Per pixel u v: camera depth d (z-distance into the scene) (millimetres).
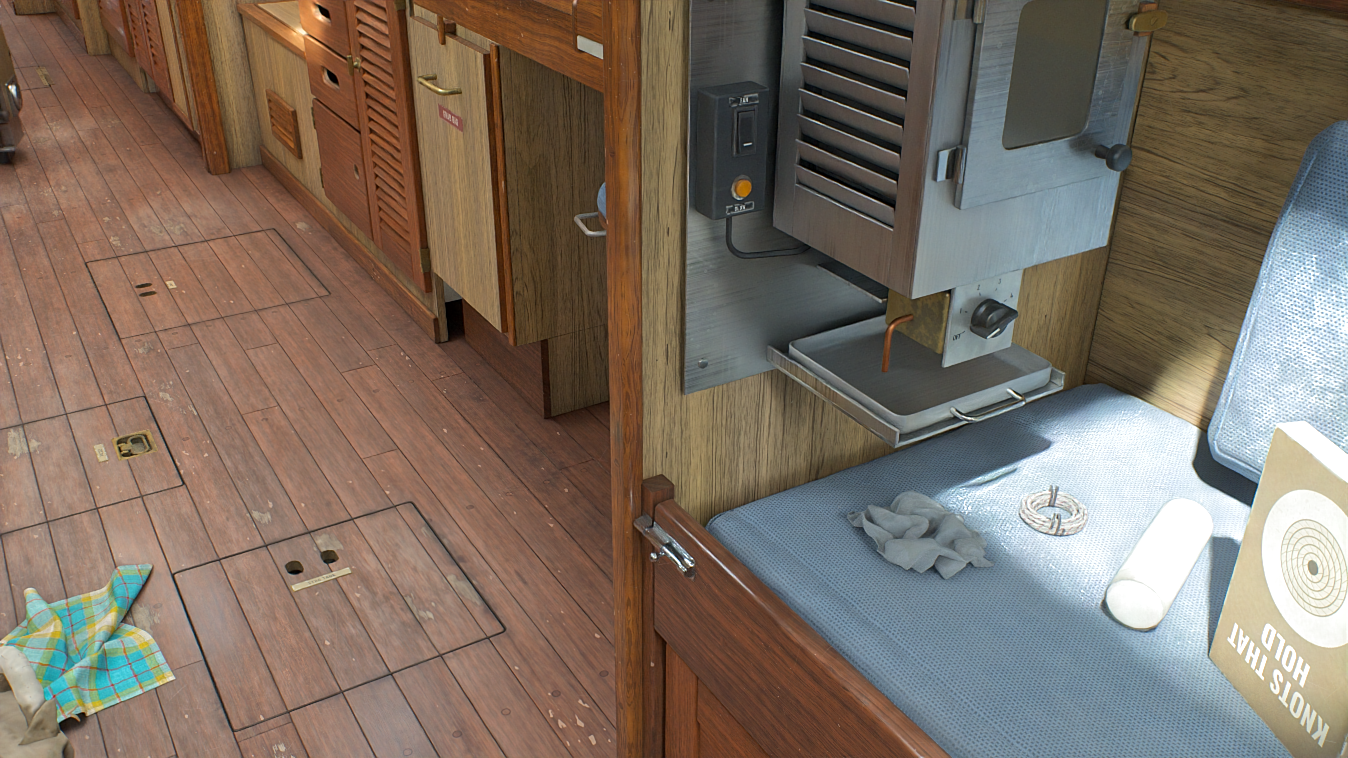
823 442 1290
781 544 1123
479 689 1570
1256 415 1096
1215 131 1260
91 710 1527
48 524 1891
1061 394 1390
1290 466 861
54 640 1595
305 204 3145
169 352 2420
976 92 874
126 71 4435
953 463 1247
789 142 1033
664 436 1162
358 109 2509
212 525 1891
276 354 2417
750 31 1000
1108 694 942
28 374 2331
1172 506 1092
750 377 1191
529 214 1997
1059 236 1011
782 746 1042
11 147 3432
